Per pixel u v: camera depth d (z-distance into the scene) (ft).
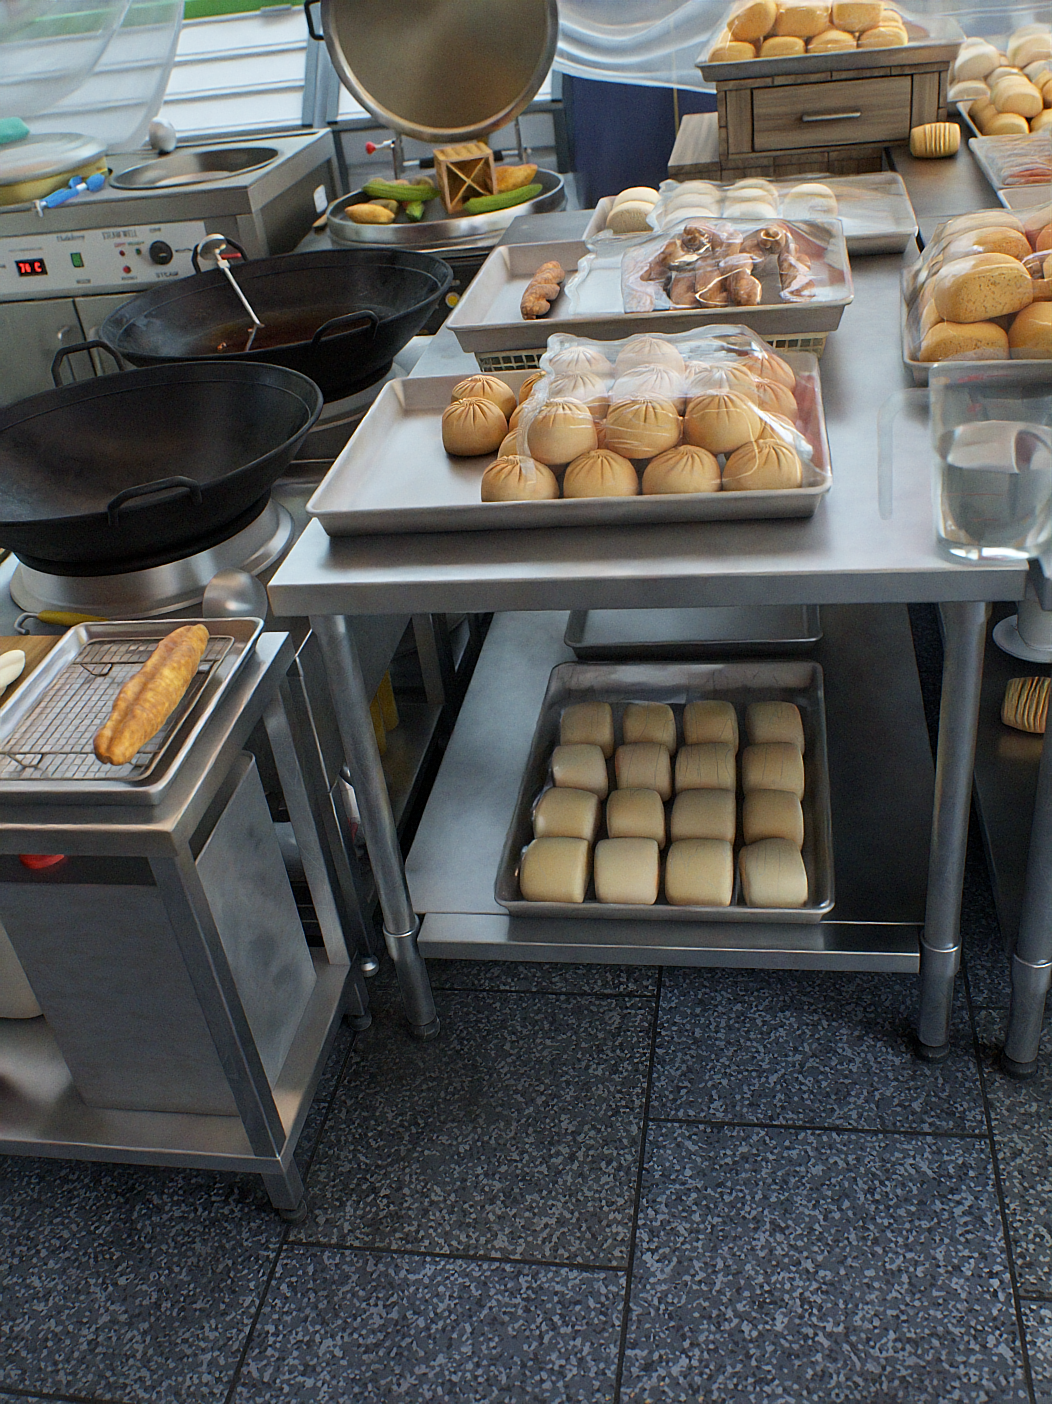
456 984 5.853
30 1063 5.179
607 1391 4.215
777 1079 5.201
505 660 6.976
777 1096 5.131
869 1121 4.981
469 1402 4.236
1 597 5.733
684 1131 5.042
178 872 3.924
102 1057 4.768
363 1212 4.898
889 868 5.256
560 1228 4.745
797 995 5.564
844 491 4.413
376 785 4.856
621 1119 5.124
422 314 6.911
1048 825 4.379
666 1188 4.836
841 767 5.853
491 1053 5.488
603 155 12.589
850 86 8.773
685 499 4.230
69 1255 4.880
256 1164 4.687
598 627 7.139
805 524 4.238
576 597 4.149
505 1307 4.506
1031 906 4.597
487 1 9.946
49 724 4.219
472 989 5.815
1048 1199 4.611
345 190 13.118
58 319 10.135
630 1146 5.012
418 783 6.684
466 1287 4.588
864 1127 4.960
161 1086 4.808
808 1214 4.675
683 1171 4.890
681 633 6.984
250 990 4.726
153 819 3.833
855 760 5.885
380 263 7.924
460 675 7.573
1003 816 5.443
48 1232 4.977
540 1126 5.141
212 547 5.499
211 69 13.181
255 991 4.770
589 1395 4.211
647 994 5.669
